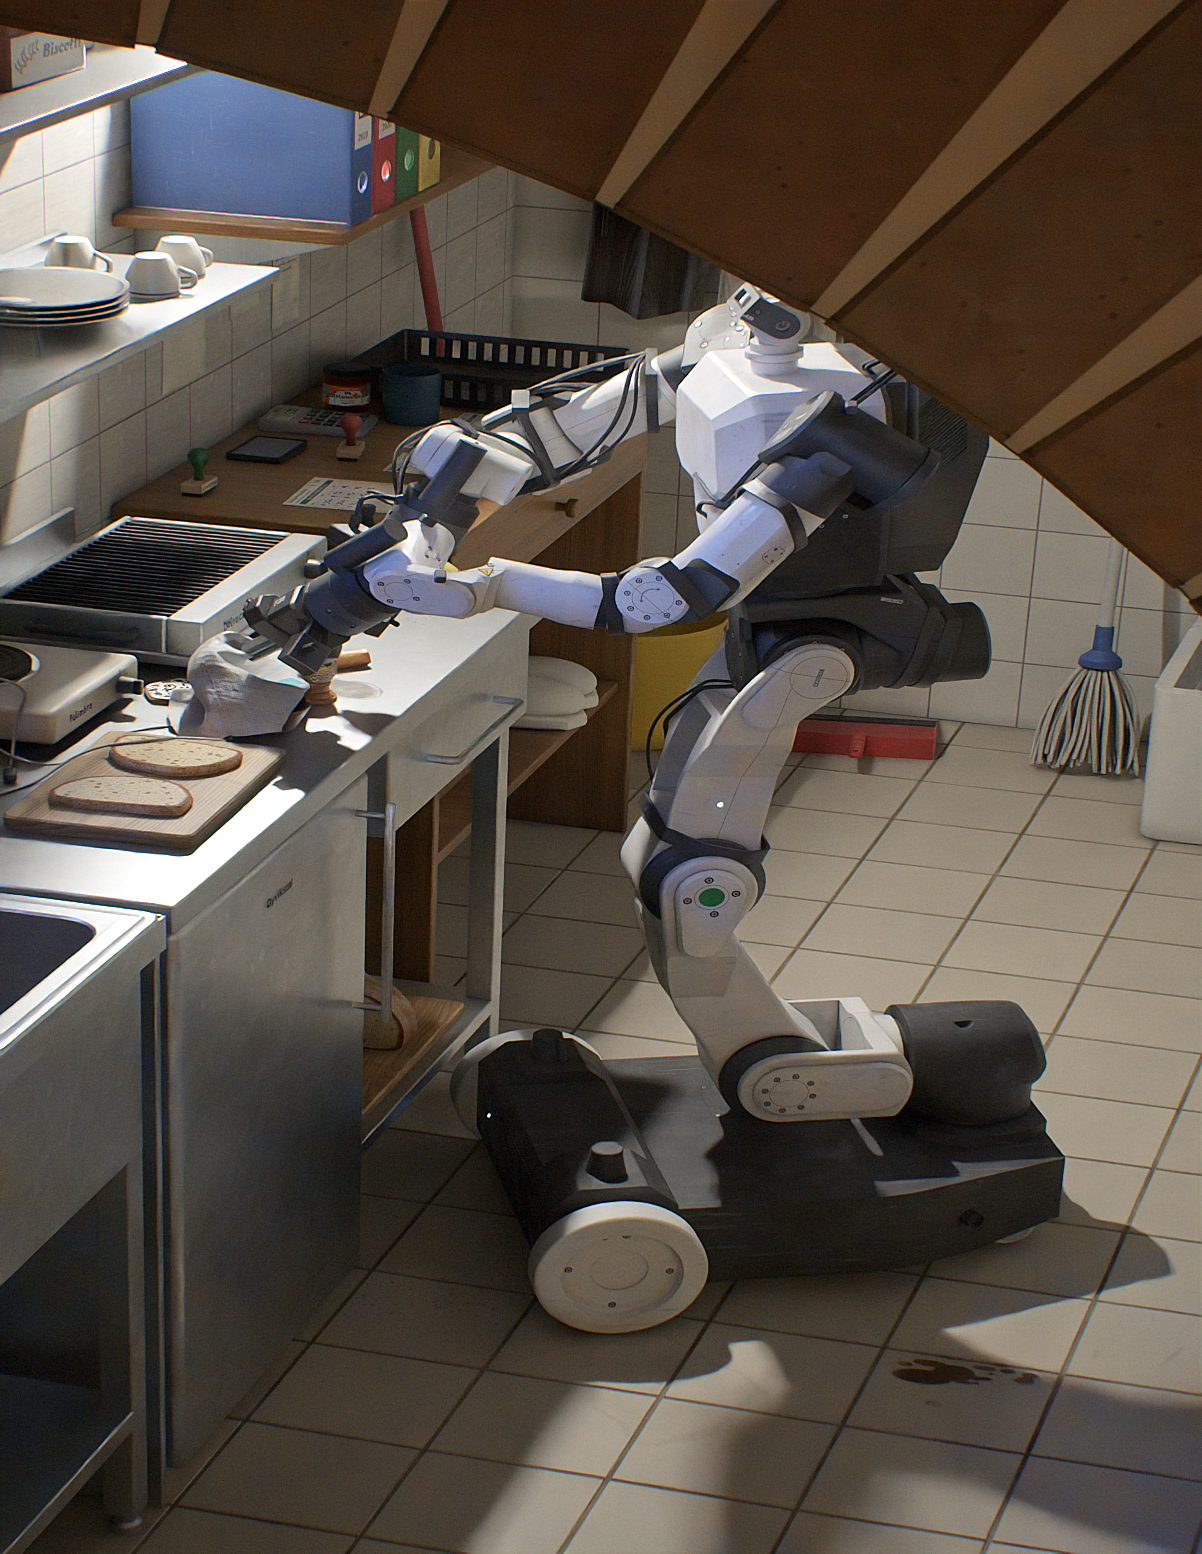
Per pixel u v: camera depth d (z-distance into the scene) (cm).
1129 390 106.3
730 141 106.2
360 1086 454.1
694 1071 496.9
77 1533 413.3
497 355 588.2
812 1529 417.8
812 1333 460.3
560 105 107.0
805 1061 467.9
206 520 510.6
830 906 591.6
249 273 472.3
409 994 509.9
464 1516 418.6
